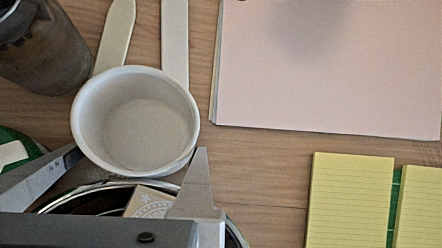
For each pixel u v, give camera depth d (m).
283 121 0.338
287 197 0.347
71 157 0.242
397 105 0.351
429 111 0.355
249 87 0.332
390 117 0.350
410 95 0.352
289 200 0.348
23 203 0.194
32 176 0.201
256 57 0.332
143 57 0.326
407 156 0.361
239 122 0.332
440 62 0.355
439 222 0.356
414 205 0.352
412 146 0.361
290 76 0.337
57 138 0.319
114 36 0.318
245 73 0.331
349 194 0.343
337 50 0.341
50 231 0.135
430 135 0.356
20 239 0.130
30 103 0.316
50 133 0.319
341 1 0.340
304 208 0.350
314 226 0.342
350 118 0.345
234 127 0.338
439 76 0.355
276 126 0.337
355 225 0.345
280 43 0.334
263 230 0.346
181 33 0.325
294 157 0.347
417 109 0.354
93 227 0.139
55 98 0.318
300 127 0.340
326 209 0.343
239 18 0.329
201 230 0.157
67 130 0.320
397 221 0.354
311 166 0.349
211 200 0.178
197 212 0.160
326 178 0.342
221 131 0.337
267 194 0.345
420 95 0.353
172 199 0.269
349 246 0.345
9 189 0.181
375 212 0.345
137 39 0.325
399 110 0.351
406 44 0.350
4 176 0.196
